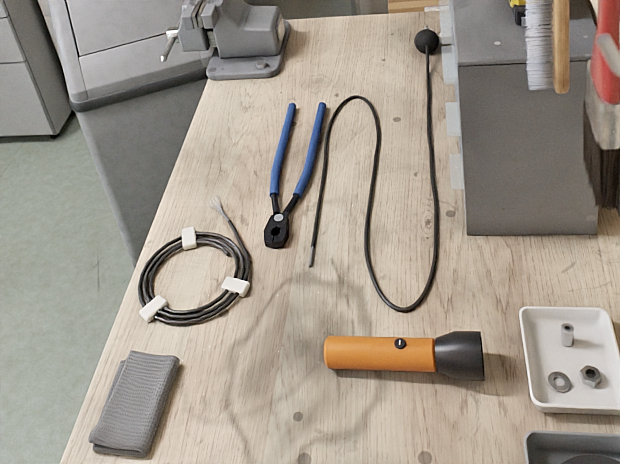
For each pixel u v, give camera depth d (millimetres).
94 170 2464
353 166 1055
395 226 948
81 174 2457
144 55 1721
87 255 2144
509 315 815
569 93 792
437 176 1012
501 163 853
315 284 891
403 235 934
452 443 708
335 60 1288
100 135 1755
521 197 874
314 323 845
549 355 765
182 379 810
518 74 789
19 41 2412
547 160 841
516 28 826
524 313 797
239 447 737
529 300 827
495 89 803
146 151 1808
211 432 754
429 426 725
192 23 1255
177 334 861
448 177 1007
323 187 1024
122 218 1880
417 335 811
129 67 1712
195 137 1167
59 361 1853
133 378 807
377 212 973
